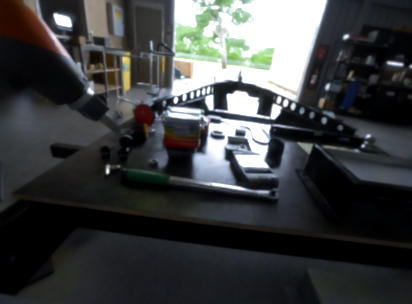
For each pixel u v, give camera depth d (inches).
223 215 20.21
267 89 96.47
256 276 38.01
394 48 189.72
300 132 47.20
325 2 190.02
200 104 82.36
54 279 33.02
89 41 147.41
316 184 27.21
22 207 18.59
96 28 162.40
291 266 40.86
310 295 17.18
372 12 194.87
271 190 23.34
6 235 16.84
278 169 31.03
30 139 76.49
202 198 22.28
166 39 212.30
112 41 187.98
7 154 65.09
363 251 25.45
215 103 87.41
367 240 19.70
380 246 26.21
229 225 19.62
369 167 27.97
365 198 24.22
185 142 27.45
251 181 24.38
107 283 33.55
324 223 20.90
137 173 22.81
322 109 209.07
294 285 37.26
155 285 34.26
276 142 34.87
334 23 200.71
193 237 25.89
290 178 28.89
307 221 20.88
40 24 14.77
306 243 25.36
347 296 16.39
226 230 25.63
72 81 16.93
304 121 72.62
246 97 237.41
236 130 43.42
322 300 15.87
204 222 19.60
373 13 194.51
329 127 63.05
